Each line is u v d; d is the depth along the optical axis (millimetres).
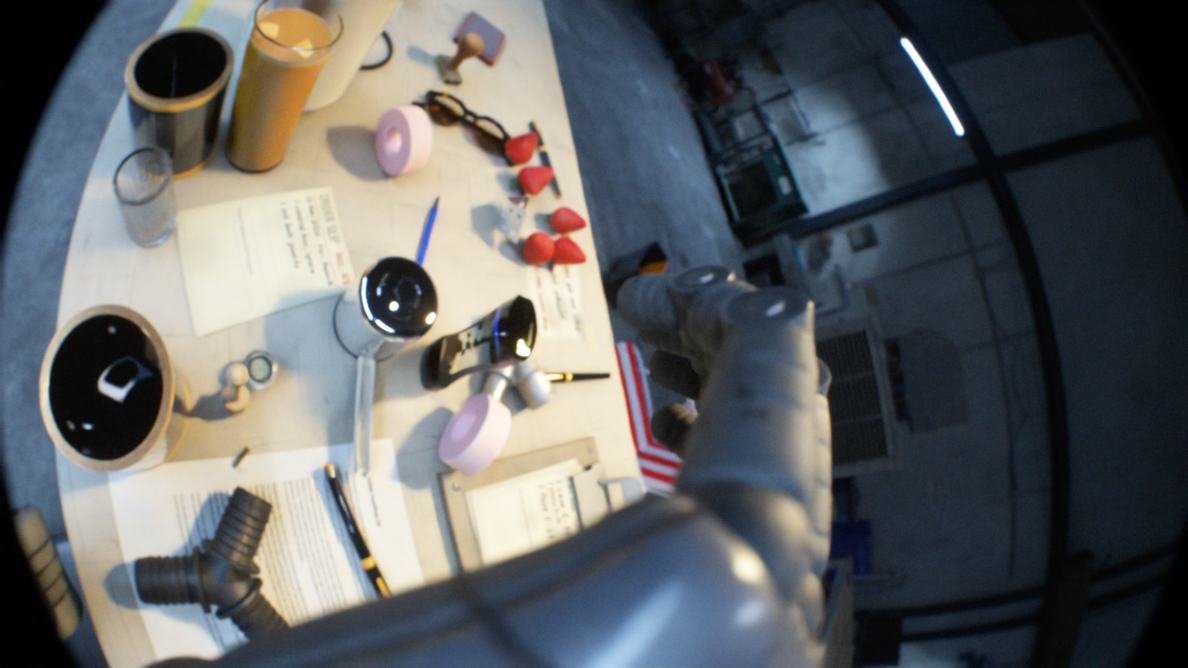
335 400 279
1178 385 1251
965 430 3153
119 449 132
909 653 3234
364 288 247
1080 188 2040
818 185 4115
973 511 3016
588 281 570
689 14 4932
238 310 225
